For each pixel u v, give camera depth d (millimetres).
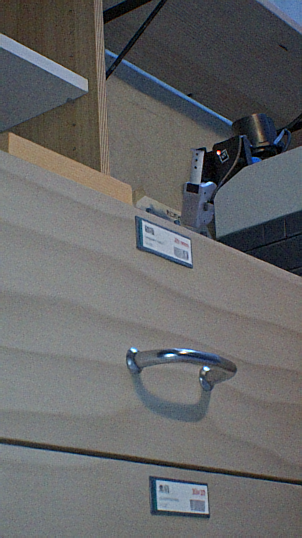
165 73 1832
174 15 1661
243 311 979
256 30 1715
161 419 843
